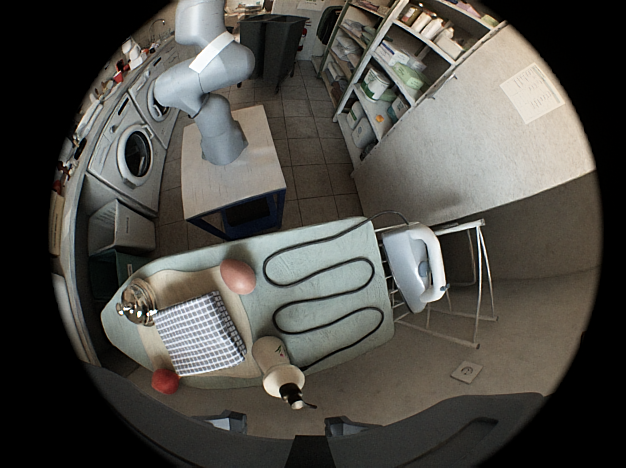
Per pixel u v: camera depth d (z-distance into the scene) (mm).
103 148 224
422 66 659
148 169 719
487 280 779
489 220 745
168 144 1011
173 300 254
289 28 669
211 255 303
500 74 160
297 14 829
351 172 1471
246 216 923
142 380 219
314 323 339
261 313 312
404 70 611
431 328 607
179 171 1032
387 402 294
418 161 720
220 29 107
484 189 434
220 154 455
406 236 375
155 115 642
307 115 1463
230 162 509
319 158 1405
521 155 248
